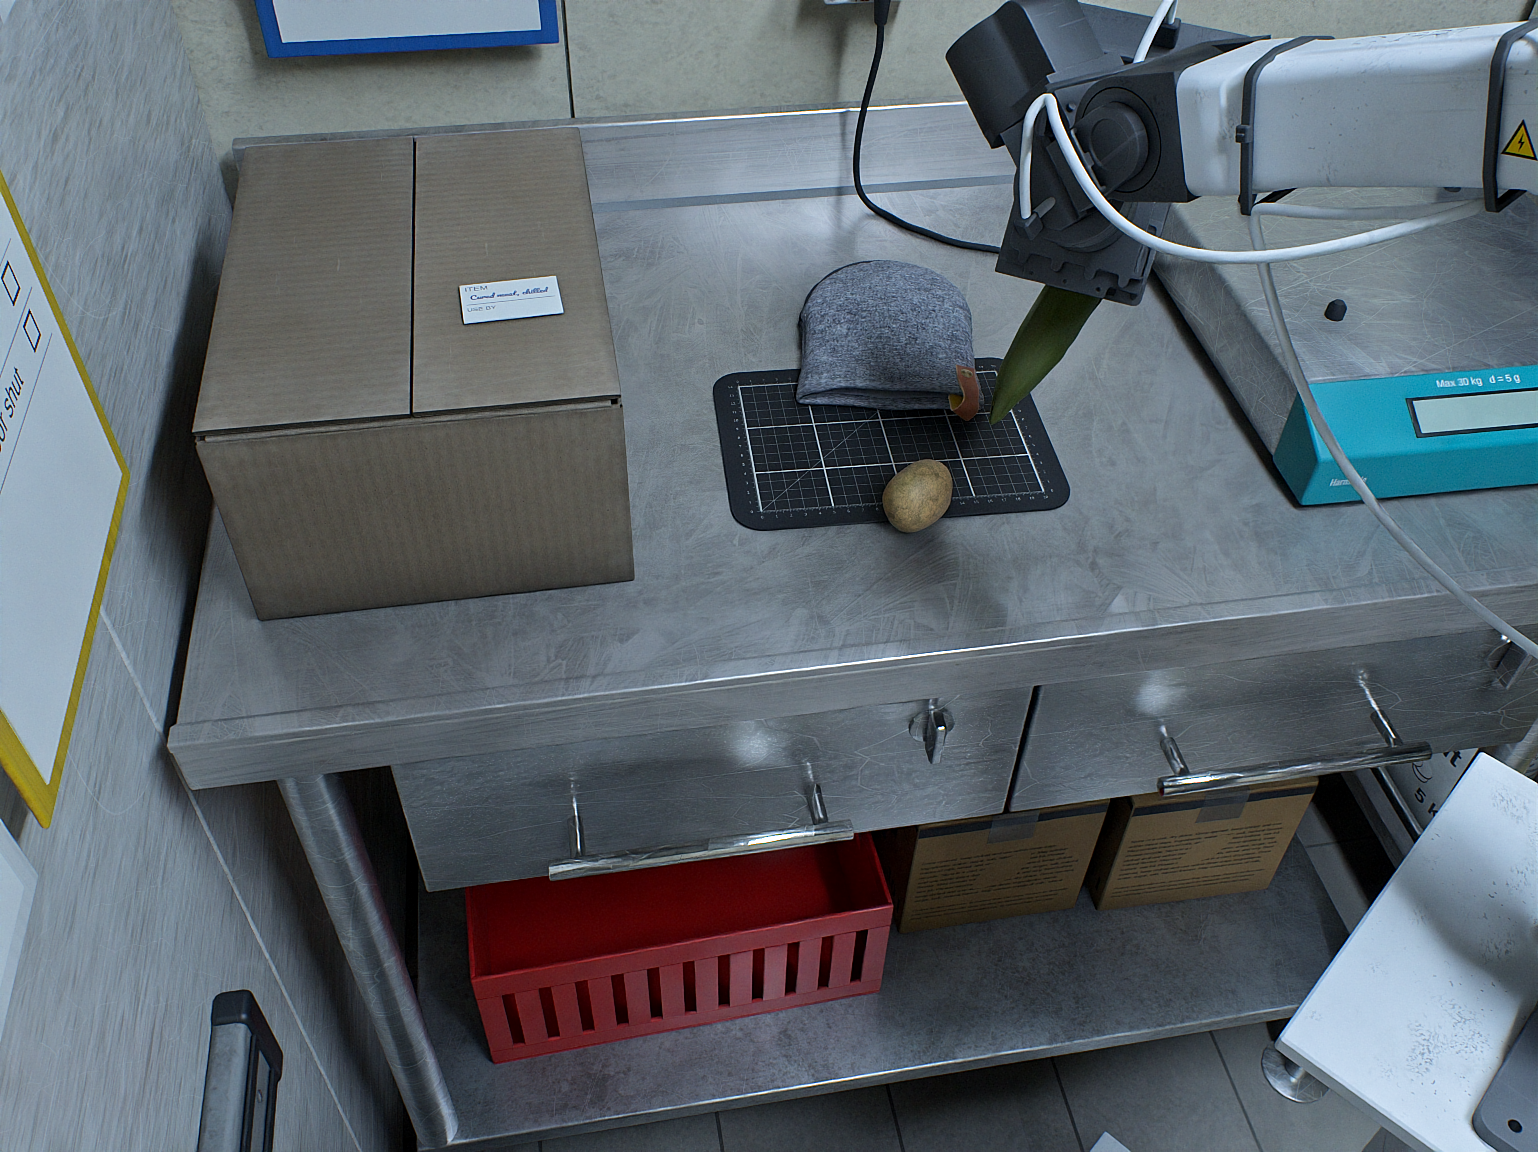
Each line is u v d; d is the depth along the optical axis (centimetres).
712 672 83.2
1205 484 97.5
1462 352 96.7
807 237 119.2
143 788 79.6
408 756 82.7
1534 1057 63.6
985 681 87.6
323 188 93.6
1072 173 65.4
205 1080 85.2
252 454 76.7
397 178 94.8
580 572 87.7
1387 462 93.2
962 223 121.4
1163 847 142.9
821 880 151.7
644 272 114.7
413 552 84.0
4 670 54.4
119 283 85.5
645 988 132.0
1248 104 57.1
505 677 83.3
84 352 77.8
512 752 87.4
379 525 82.0
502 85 115.8
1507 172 50.1
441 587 86.5
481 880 96.9
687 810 95.3
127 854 75.8
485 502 82.1
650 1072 136.4
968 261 117.1
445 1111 127.4
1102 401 103.9
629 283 113.5
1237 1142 155.1
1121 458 99.3
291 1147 104.2
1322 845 183.5
